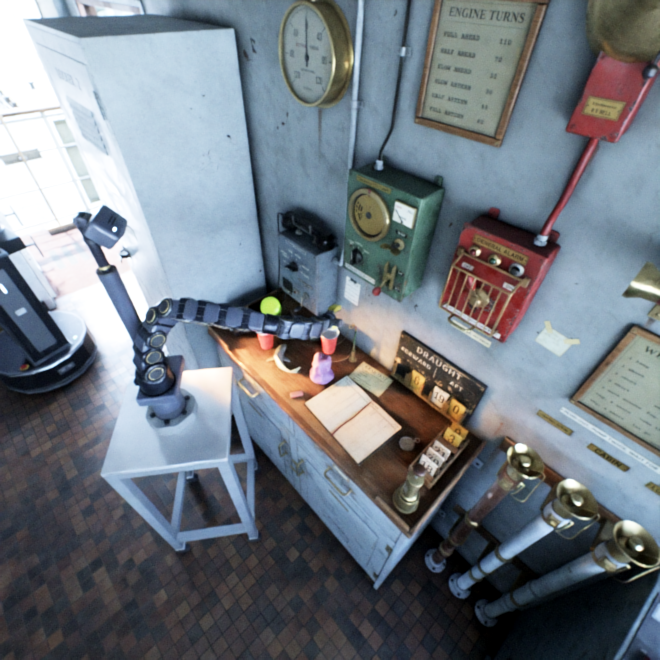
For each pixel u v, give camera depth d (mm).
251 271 1794
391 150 989
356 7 871
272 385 1421
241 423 1669
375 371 1482
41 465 2078
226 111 1299
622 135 631
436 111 844
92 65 986
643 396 806
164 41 1068
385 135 980
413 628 1599
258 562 1763
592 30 555
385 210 946
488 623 1606
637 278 601
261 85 1248
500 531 1460
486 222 847
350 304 1478
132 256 1793
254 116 1357
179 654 1520
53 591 1663
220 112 1286
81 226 849
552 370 946
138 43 1029
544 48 652
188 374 1409
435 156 903
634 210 667
